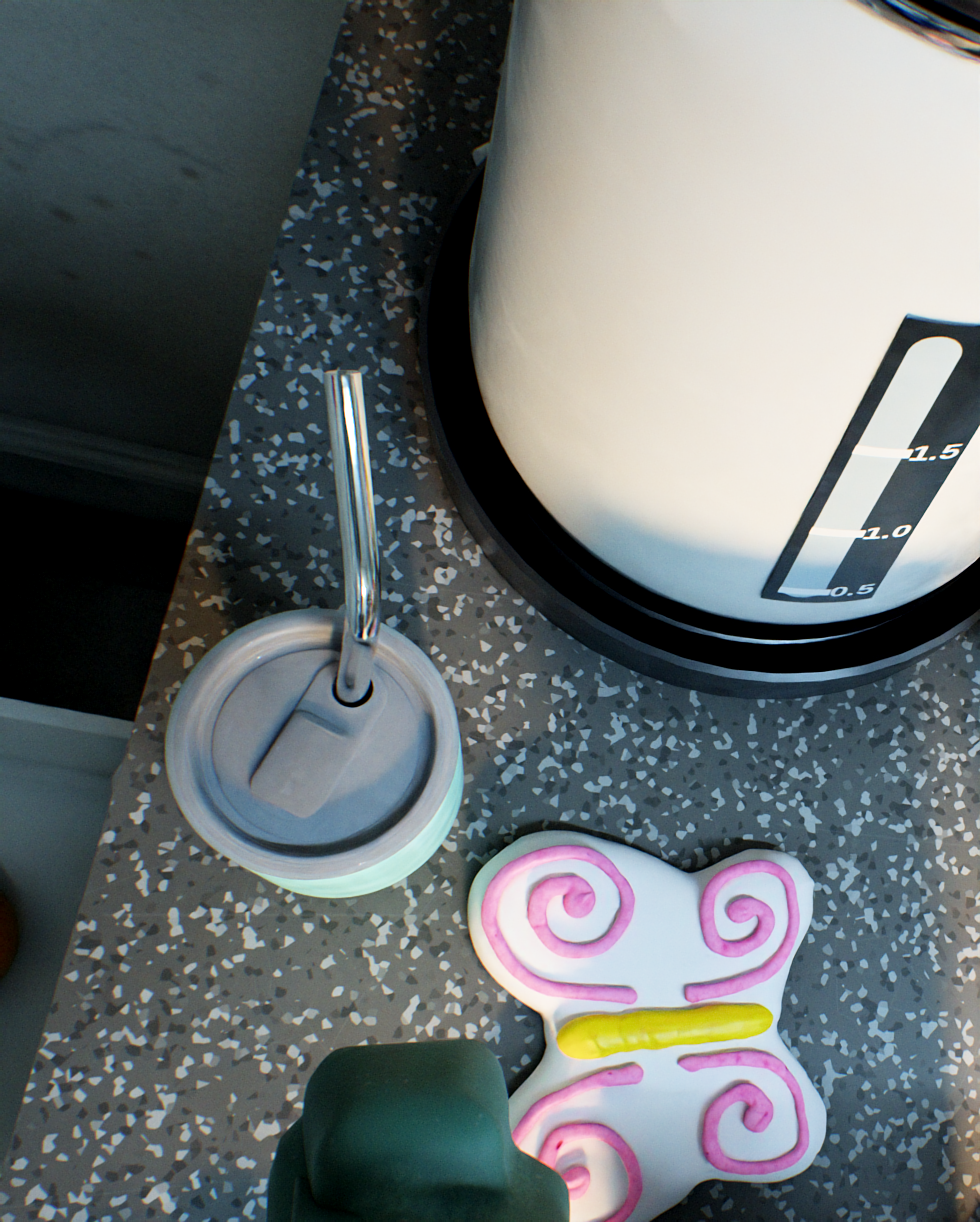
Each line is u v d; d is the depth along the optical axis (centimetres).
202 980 30.4
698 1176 31.3
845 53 16.3
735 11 16.7
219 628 32.3
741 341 21.9
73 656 115.9
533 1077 31.2
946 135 17.0
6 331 90.6
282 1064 30.4
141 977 30.1
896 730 35.9
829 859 34.7
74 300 84.7
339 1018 31.0
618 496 28.3
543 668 34.0
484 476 32.8
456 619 33.7
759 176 18.6
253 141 65.5
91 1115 29.3
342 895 27.7
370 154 36.0
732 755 34.7
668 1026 31.1
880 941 34.5
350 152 35.8
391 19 37.0
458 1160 9.8
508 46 22.9
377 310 35.0
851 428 23.4
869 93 16.7
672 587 31.1
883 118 16.9
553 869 31.7
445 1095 10.0
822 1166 32.9
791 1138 31.6
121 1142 29.3
